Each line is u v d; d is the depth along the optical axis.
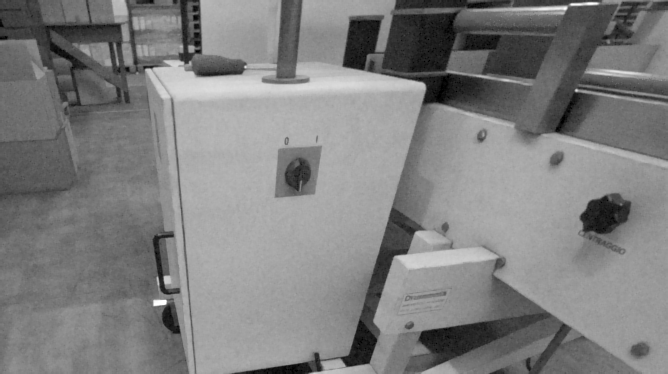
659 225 0.398
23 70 2.176
